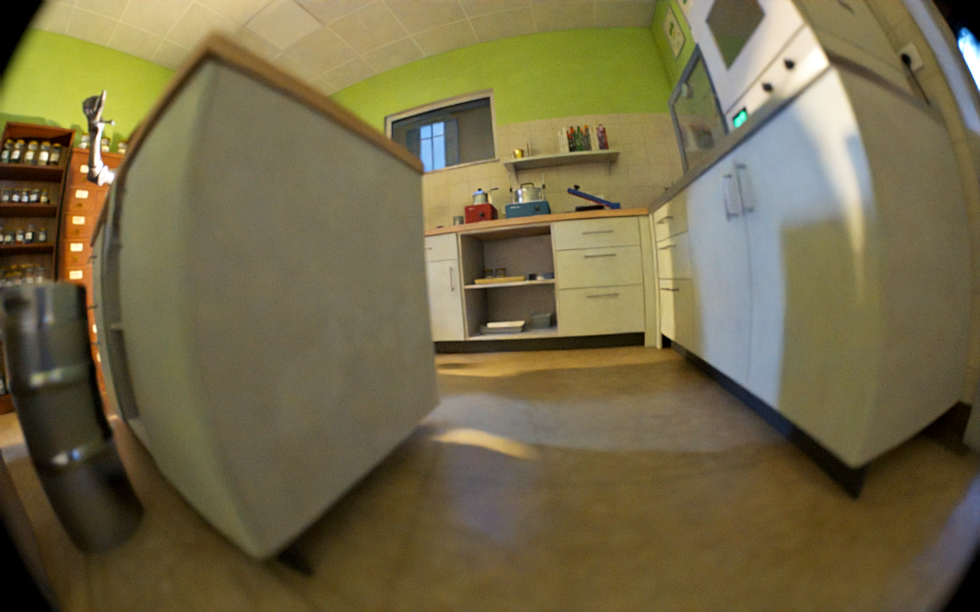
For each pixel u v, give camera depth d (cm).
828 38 23.7
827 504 29.3
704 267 106.8
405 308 81.3
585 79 236.1
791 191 47.8
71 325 20.8
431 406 91.5
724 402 90.0
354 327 60.0
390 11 189.9
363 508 57.0
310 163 47.2
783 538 28.7
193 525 35.4
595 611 29.3
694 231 113.1
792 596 16.8
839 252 35.1
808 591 15.6
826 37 23.9
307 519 38.5
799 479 40.6
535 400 121.3
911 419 20.6
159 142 26.4
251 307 35.9
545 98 246.3
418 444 89.6
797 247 49.1
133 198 30.6
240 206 33.5
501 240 263.6
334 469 48.1
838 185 32.0
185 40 115.2
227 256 31.9
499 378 154.9
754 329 71.4
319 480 43.8
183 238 24.9
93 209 82.6
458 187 270.9
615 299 188.3
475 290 237.9
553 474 69.6
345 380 55.6
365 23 197.9
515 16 216.1
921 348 20.2
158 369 28.4
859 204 27.4
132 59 83.8
